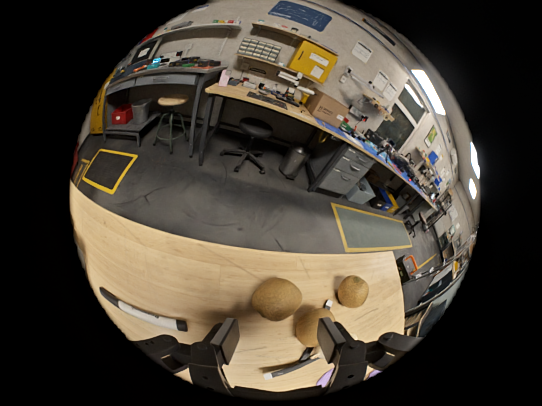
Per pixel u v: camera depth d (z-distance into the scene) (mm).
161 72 673
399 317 170
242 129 1286
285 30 799
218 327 68
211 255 163
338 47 1027
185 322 93
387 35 509
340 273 211
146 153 1185
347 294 155
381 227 1972
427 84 799
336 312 164
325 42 999
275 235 1233
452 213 3101
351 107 1623
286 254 202
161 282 115
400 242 1976
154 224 863
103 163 806
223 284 146
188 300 117
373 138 1848
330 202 1818
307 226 1427
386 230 1988
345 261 231
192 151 1359
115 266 87
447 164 2267
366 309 177
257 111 1722
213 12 473
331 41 973
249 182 1503
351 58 1119
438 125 1488
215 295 134
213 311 121
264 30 896
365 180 2167
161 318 80
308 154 1583
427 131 1706
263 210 1351
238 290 148
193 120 1110
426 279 1680
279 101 1153
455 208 2923
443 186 3068
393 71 1077
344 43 958
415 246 2193
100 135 895
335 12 503
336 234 1507
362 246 1540
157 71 625
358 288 149
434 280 1449
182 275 132
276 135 2000
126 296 74
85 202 83
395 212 2419
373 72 1203
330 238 1440
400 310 185
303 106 1411
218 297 134
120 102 933
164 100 963
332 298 178
